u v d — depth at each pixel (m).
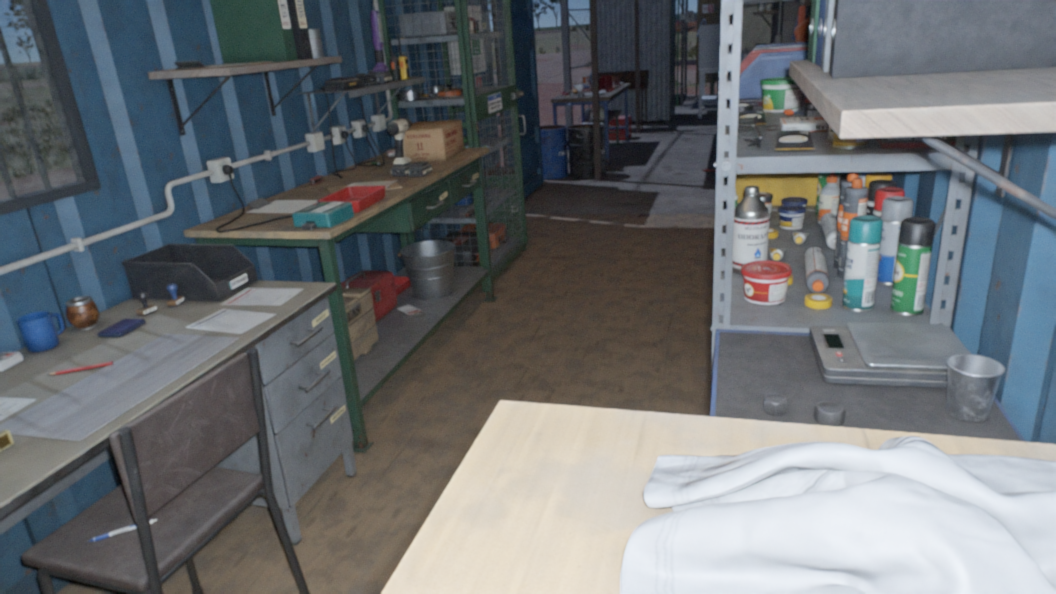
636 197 6.508
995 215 1.284
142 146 2.423
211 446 1.607
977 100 0.617
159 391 1.715
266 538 2.340
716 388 1.245
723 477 0.391
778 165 1.391
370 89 3.352
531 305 4.142
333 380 2.447
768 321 1.537
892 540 0.305
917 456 0.350
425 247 3.912
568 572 0.367
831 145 1.456
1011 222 1.134
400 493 2.517
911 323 1.337
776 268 1.637
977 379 1.056
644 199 6.414
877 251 1.509
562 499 0.424
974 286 1.346
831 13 0.968
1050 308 1.057
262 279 3.114
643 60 10.820
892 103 0.639
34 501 2.065
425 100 4.117
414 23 3.950
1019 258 1.098
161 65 2.540
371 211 2.721
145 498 1.448
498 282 4.562
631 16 10.644
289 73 3.198
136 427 1.417
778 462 0.375
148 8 2.479
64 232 2.193
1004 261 1.157
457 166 3.554
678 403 2.973
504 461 0.465
